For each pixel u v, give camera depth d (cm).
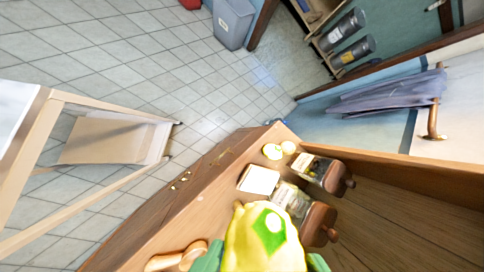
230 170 29.8
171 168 86.0
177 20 92.6
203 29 101.7
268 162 35.5
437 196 22.0
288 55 150.2
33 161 18.4
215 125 102.5
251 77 122.3
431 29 120.0
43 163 60.4
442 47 53.8
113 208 71.3
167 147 85.5
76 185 65.1
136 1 81.3
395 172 22.8
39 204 59.3
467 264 16.6
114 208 71.5
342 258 23.9
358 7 126.3
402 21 125.5
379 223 24.8
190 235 25.0
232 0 84.9
